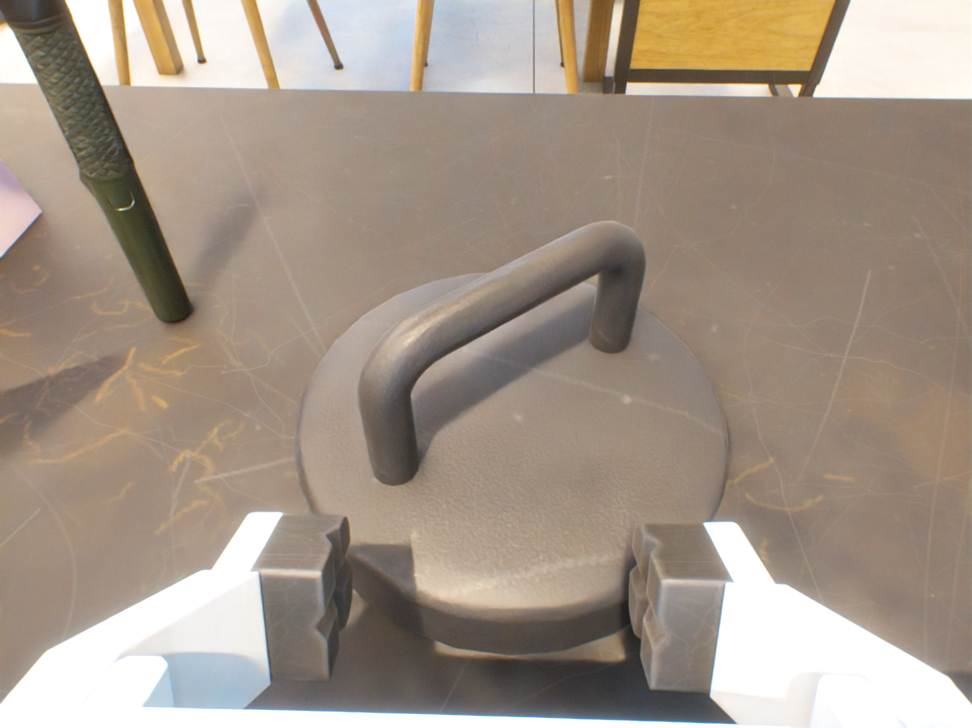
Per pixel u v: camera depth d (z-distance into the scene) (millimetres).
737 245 266
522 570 144
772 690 84
